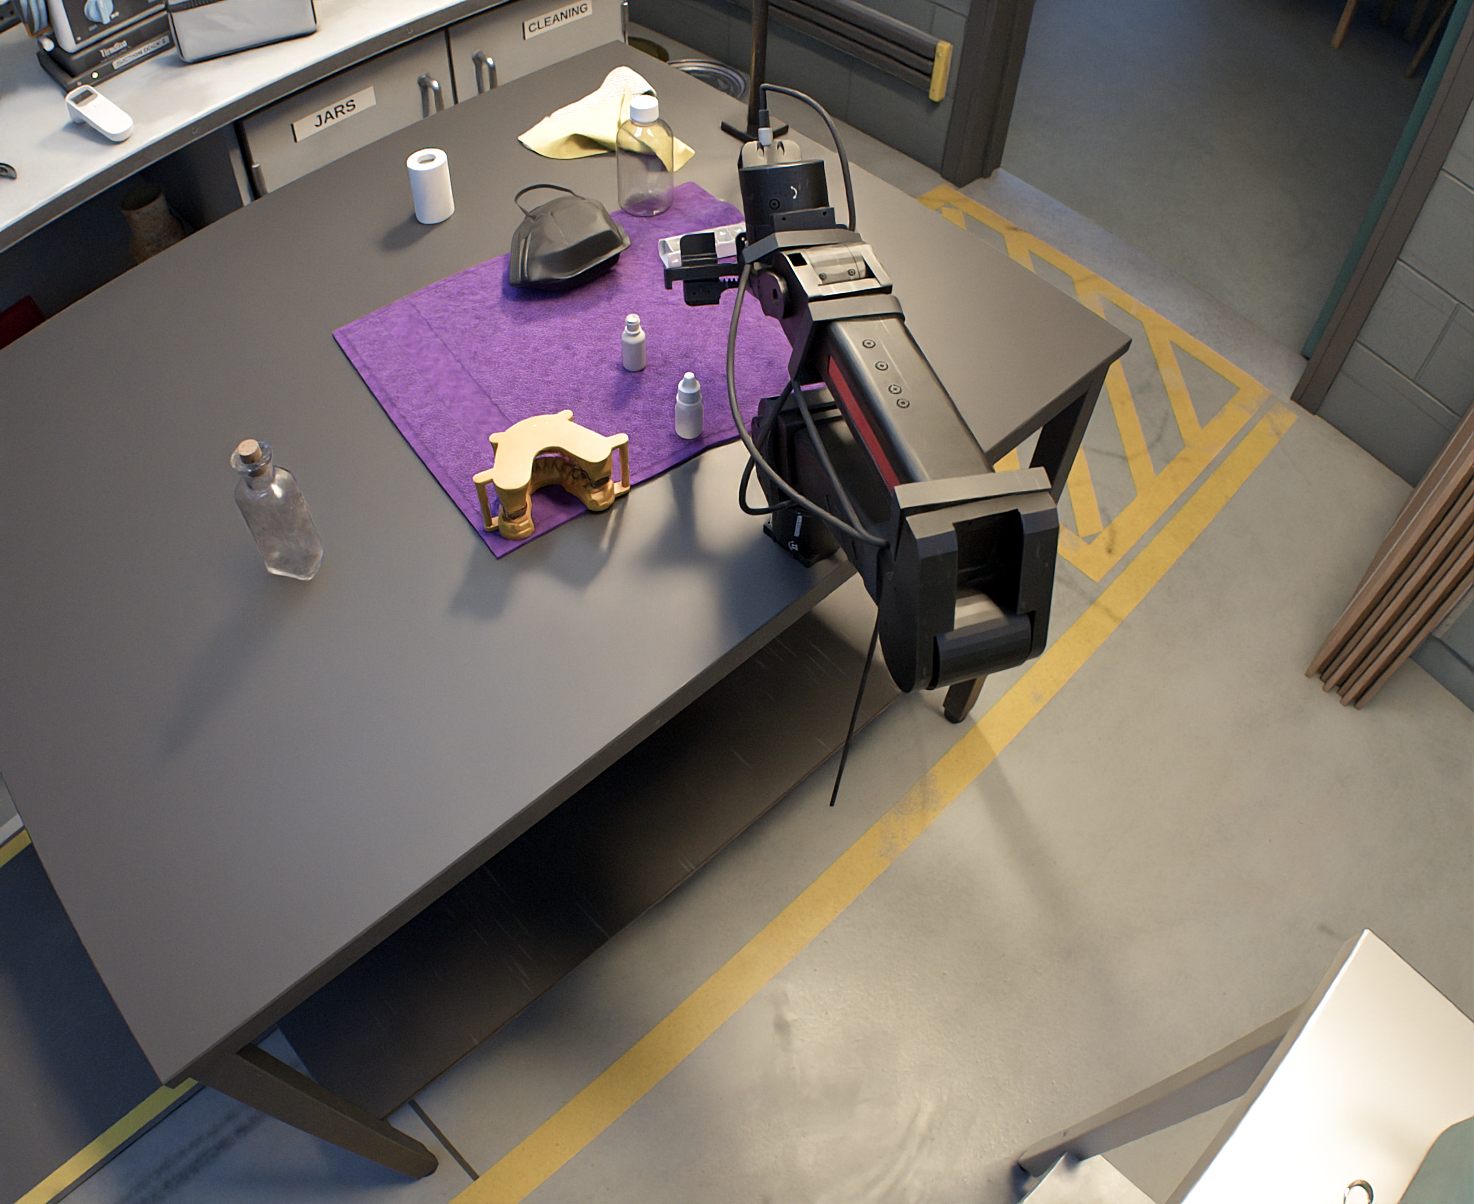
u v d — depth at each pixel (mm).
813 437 689
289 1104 834
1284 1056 593
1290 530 1982
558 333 1041
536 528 906
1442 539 1414
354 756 787
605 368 1015
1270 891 1565
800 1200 1312
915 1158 1346
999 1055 1428
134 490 927
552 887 1316
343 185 1200
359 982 1233
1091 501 1996
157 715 797
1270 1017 1449
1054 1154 1190
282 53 1206
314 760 783
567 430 883
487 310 1060
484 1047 1415
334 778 776
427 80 1364
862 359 645
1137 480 2032
